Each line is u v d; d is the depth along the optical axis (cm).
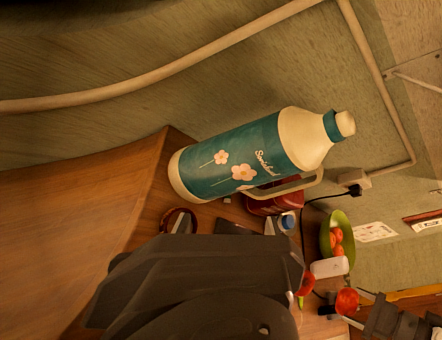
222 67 43.3
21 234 49.5
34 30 39.4
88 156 57.5
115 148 56.3
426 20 40.9
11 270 45.7
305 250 86.3
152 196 45.5
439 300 240.5
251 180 47.8
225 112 52.4
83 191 51.8
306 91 50.4
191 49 39.8
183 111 50.5
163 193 47.5
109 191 49.7
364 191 95.8
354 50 44.0
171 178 49.1
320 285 88.6
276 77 46.7
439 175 92.0
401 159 78.4
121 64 41.1
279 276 18.2
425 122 63.9
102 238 44.0
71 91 45.2
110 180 51.3
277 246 20.9
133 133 54.1
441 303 238.9
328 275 82.4
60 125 51.3
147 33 37.3
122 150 55.2
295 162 44.6
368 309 258.3
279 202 63.9
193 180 48.3
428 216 132.7
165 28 36.8
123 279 16.6
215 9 35.3
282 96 50.7
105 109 48.3
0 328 40.6
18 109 46.3
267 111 53.7
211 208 56.6
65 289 40.8
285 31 39.5
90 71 42.2
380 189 96.1
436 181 96.3
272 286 17.2
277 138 43.4
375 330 65.1
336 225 107.3
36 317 39.8
